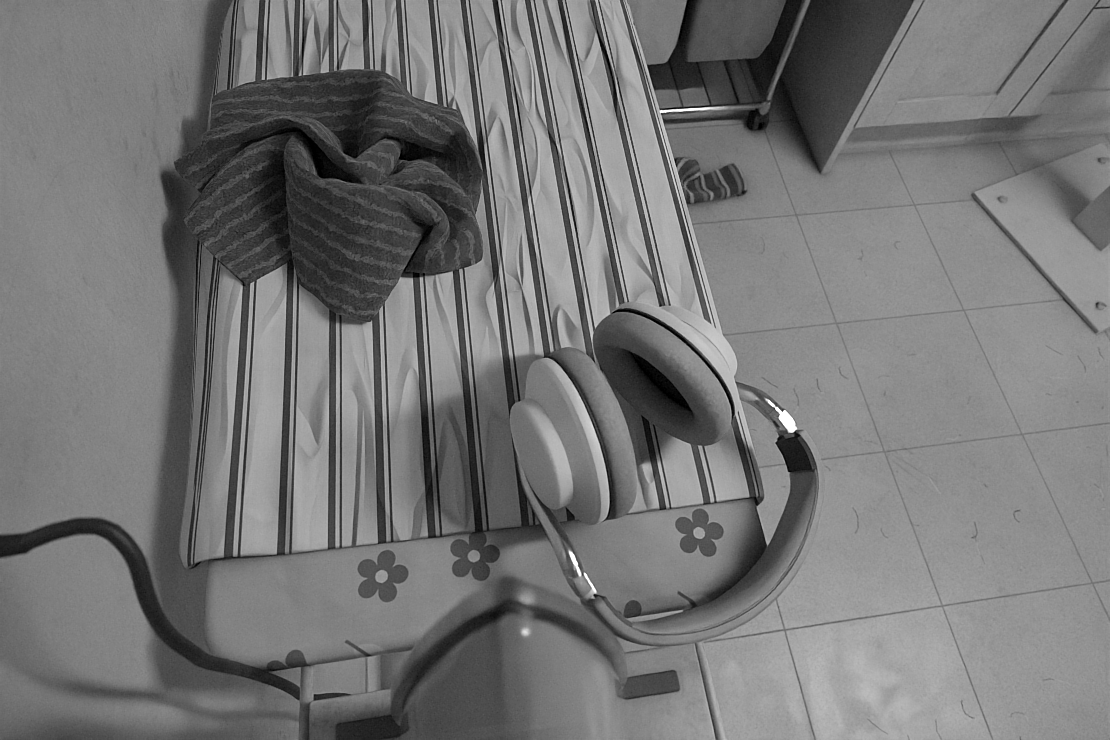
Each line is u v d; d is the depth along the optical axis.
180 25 0.637
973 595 1.363
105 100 0.480
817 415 1.517
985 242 1.754
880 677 1.287
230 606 0.432
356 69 0.587
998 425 1.529
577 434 0.388
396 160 0.558
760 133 1.879
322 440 0.479
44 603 0.358
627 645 1.288
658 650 0.445
